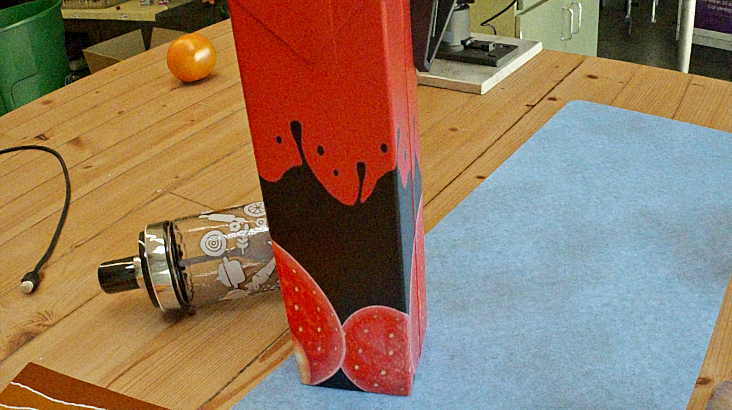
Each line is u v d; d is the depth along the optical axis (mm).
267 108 272
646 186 533
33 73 2248
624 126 642
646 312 394
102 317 440
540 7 1799
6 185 654
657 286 416
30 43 2195
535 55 871
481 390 353
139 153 688
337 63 253
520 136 644
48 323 436
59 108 864
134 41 2418
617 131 632
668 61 3377
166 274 402
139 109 815
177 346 409
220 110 778
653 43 3684
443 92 766
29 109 882
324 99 264
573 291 421
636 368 353
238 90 837
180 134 724
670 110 680
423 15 288
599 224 488
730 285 411
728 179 532
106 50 2337
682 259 438
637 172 555
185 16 3083
